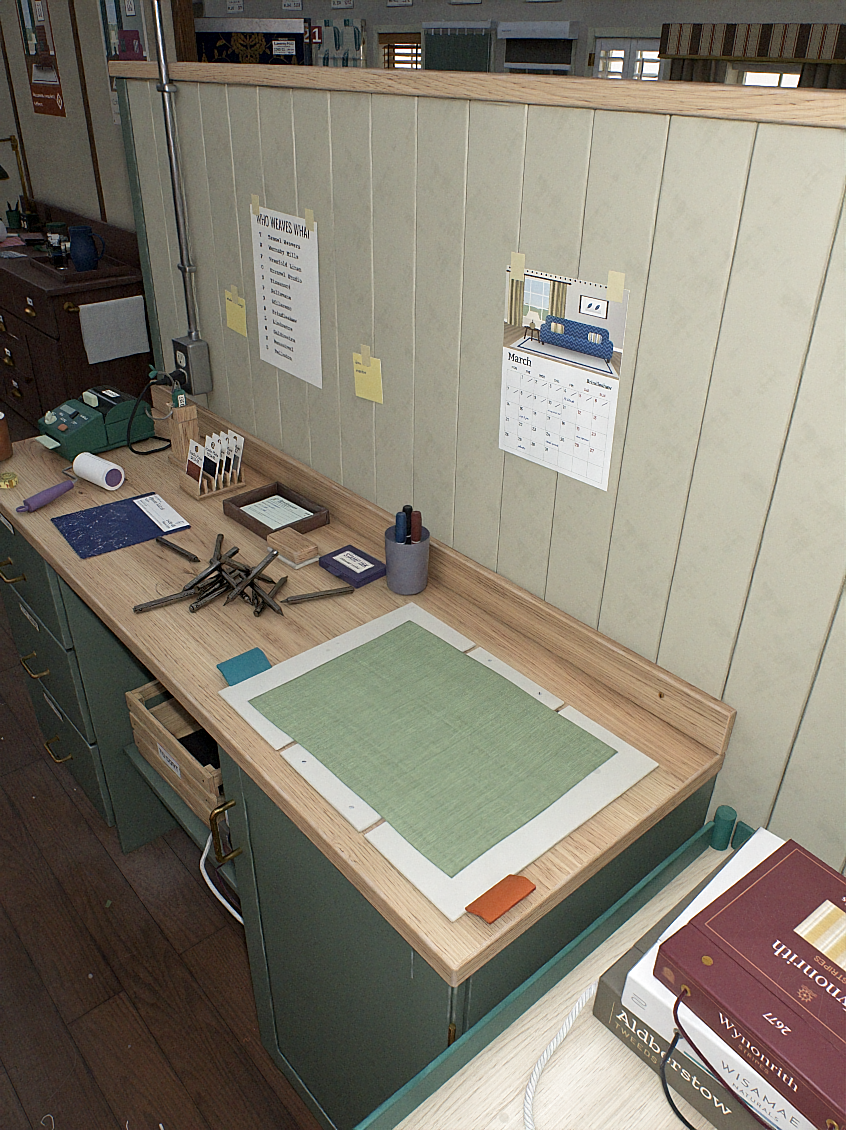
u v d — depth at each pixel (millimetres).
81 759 2005
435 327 1301
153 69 1653
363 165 1304
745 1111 751
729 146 871
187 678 1244
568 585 1266
